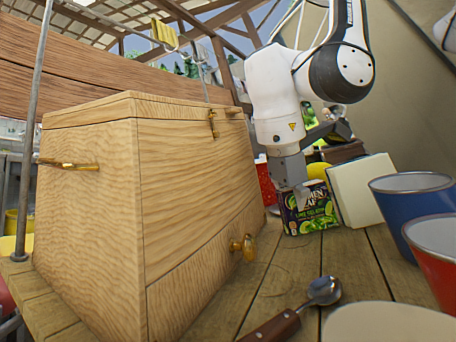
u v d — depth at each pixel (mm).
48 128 305
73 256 149
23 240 213
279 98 268
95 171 190
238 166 269
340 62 191
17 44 519
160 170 174
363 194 159
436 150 348
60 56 589
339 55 196
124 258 115
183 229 147
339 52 198
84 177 197
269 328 68
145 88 751
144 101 213
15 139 2110
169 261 119
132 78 734
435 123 378
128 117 194
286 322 68
